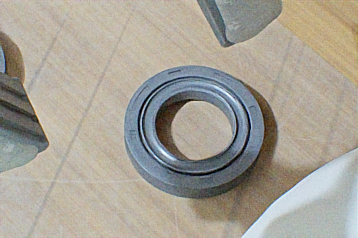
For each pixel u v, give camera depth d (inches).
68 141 9.01
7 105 5.88
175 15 9.89
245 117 8.94
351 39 9.01
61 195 8.70
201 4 5.41
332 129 9.22
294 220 3.43
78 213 8.61
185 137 9.09
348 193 3.25
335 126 9.24
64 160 8.90
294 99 9.38
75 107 9.22
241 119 8.97
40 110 9.19
